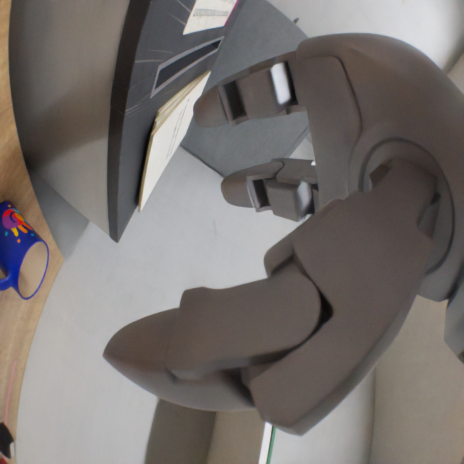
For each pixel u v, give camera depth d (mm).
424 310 815
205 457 377
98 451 235
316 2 1062
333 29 1173
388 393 800
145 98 212
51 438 160
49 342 291
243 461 282
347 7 986
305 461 487
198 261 669
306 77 59
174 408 416
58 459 136
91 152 228
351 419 697
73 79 152
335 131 58
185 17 178
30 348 240
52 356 281
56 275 362
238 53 551
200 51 372
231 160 841
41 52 116
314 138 72
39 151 248
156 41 155
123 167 249
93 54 134
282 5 1168
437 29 562
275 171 124
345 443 604
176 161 803
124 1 101
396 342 941
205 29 270
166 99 297
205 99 115
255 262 810
